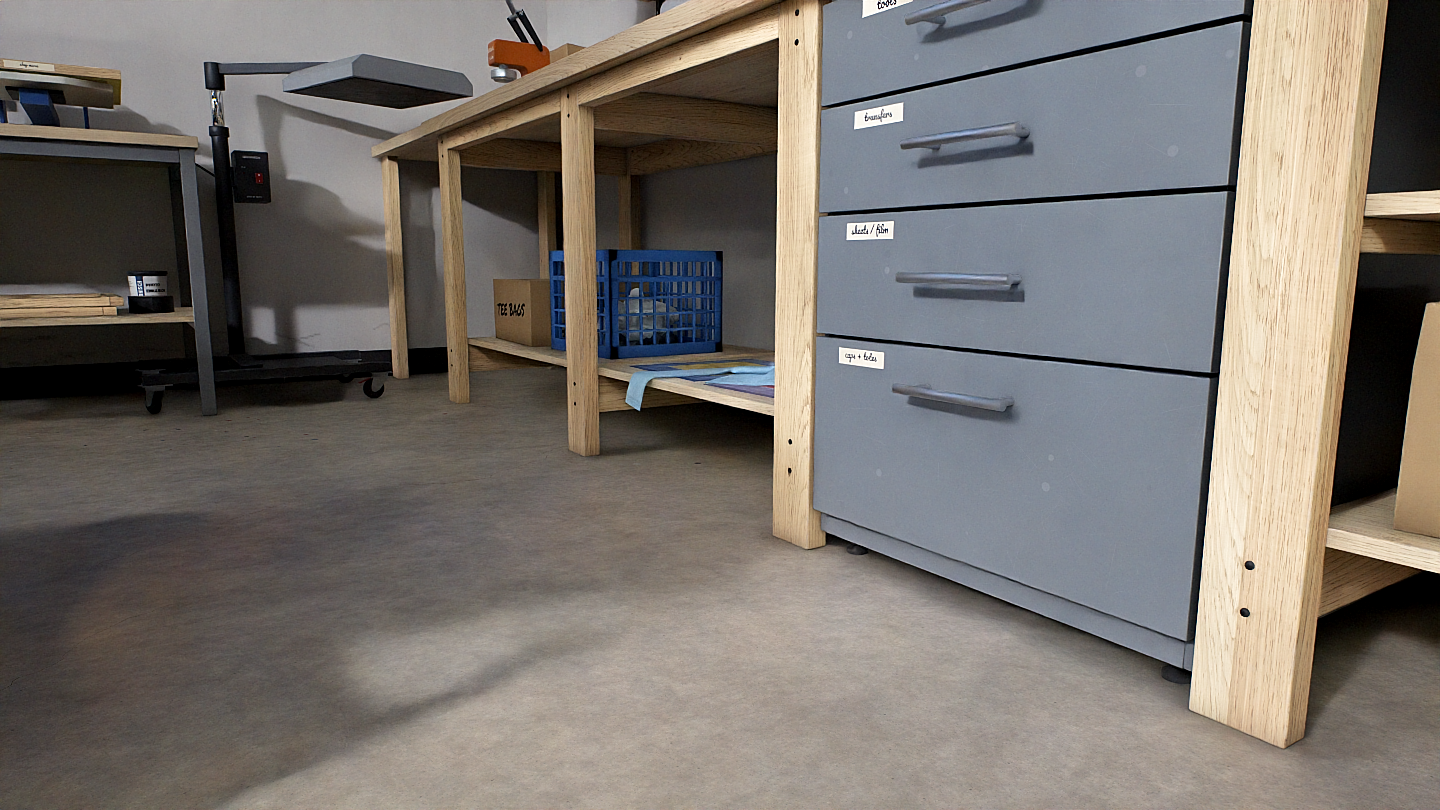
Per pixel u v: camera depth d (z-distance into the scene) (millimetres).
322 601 1156
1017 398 1022
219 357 2997
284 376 2710
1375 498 971
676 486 1757
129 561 1307
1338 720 863
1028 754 801
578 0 3349
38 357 2851
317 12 3149
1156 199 867
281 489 1723
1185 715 872
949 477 1118
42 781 754
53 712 870
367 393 2857
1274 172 775
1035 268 987
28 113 2434
